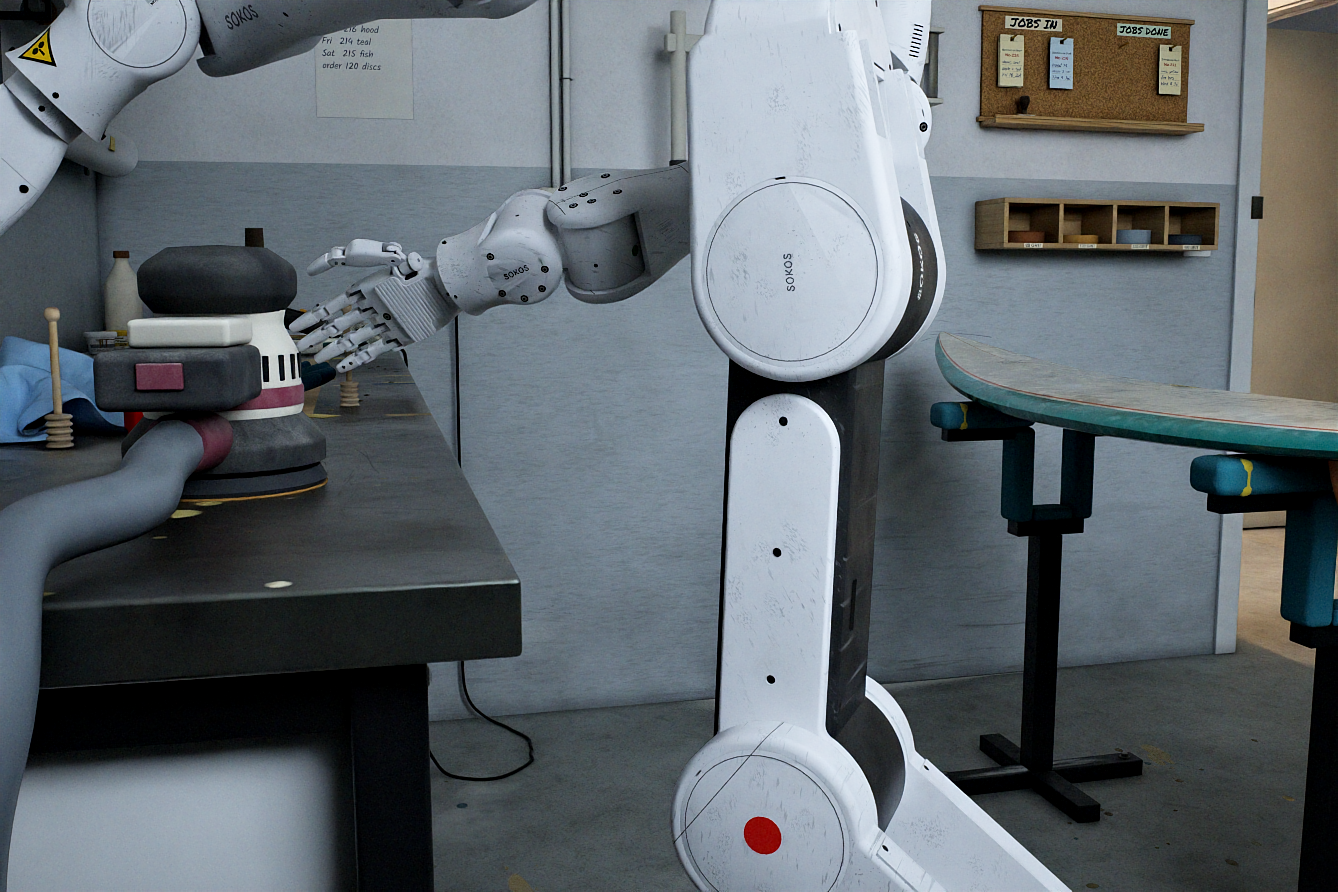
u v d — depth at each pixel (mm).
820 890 912
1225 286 3317
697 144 884
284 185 2708
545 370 2896
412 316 1187
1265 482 1611
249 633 508
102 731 533
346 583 522
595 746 2768
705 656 3077
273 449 739
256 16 765
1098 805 2360
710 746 936
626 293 1121
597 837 2306
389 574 539
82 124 798
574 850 2252
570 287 1137
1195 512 3377
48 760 557
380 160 2751
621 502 2978
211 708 543
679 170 1127
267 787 583
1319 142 5070
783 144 860
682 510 3018
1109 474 3297
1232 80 3250
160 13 784
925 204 979
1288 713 2952
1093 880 2125
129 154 2410
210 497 725
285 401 760
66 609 489
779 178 871
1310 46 5007
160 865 575
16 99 794
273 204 2707
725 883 941
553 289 1118
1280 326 5127
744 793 927
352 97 2720
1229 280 3318
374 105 2733
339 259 1139
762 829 924
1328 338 5193
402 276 1167
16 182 806
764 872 928
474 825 2357
